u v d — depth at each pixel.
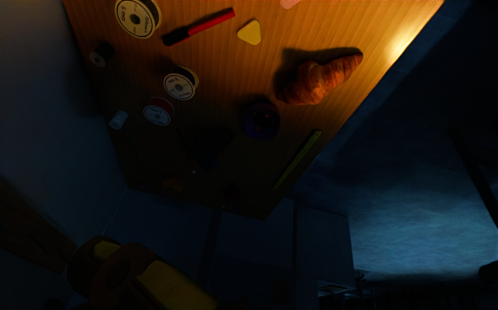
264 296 1.915
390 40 0.367
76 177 0.590
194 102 0.528
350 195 2.413
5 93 0.355
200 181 0.802
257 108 0.497
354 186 2.278
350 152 1.914
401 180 2.098
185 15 0.384
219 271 1.945
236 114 0.537
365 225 2.889
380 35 0.364
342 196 2.451
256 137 0.553
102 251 0.070
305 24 0.368
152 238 2.062
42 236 0.491
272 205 0.860
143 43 0.434
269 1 0.350
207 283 1.891
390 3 0.330
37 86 0.407
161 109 0.517
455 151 1.738
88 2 0.391
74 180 0.585
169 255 2.016
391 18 0.344
